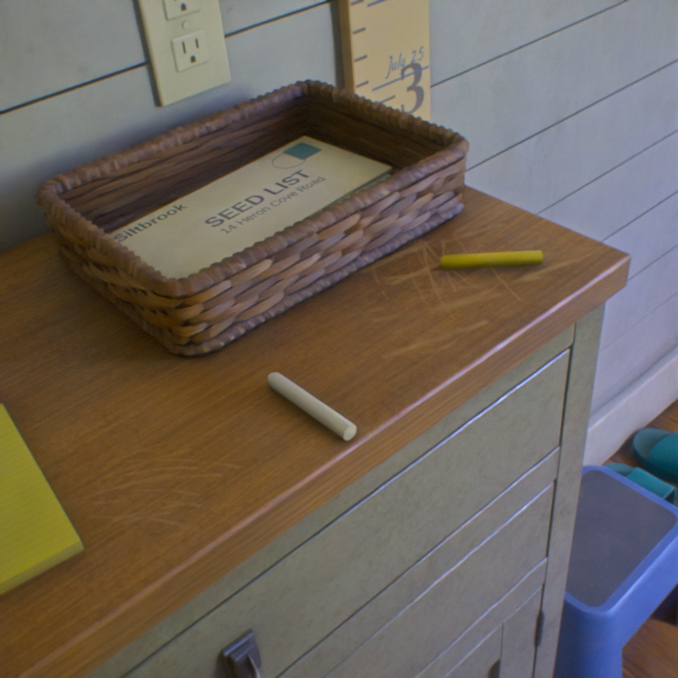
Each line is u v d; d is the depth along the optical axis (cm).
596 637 119.0
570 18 101.1
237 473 45.1
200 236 60.3
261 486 44.3
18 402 51.0
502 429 60.1
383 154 69.2
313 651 55.7
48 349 55.0
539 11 96.7
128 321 56.8
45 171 65.3
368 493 51.9
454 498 59.8
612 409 157.9
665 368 166.4
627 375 160.4
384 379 50.2
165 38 66.5
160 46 66.5
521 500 67.7
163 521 42.9
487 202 65.7
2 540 41.7
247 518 42.7
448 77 91.3
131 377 52.1
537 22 97.3
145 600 39.9
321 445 46.3
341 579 54.1
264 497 43.7
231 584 46.4
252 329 55.0
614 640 120.6
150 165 66.0
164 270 57.1
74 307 58.5
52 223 60.1
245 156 71.2
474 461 59.4
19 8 58.9
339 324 54.8
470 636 72.9
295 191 64.5
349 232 56.5
